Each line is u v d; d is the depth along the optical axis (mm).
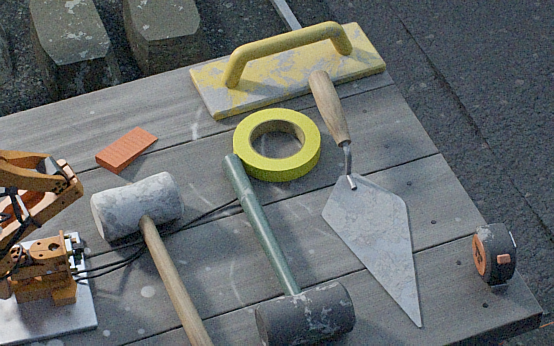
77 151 1925
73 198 1632
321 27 1986
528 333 2771
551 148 3199
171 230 1824
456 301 1739
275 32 3410
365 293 1749
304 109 1984
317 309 1655
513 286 1755
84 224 1831
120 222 1771
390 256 1787
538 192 3100
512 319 1719
